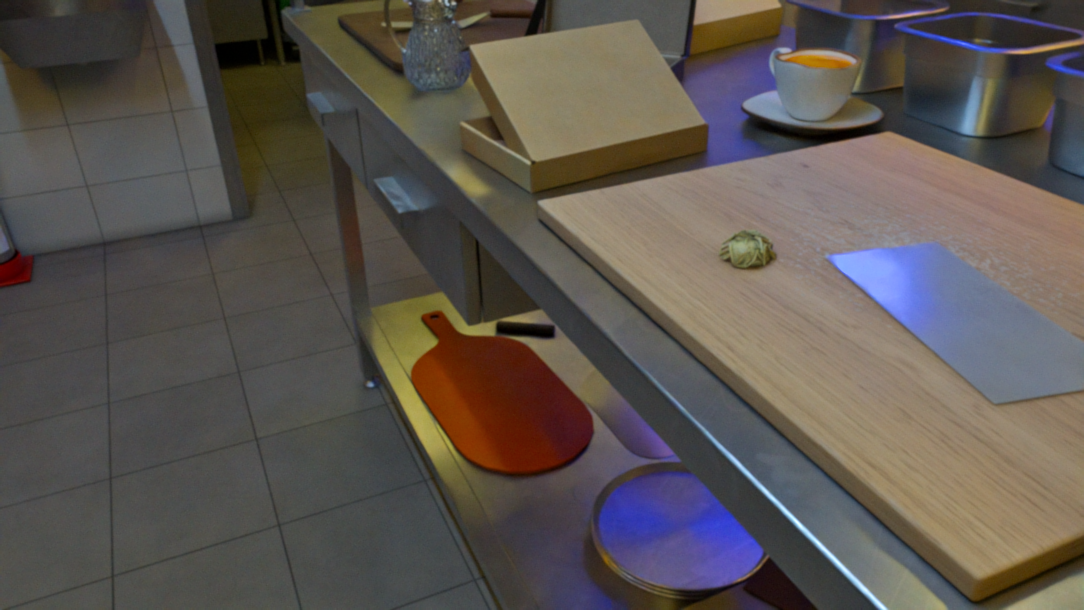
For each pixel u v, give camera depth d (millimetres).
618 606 1260
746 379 537
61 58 2389
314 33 1505
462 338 1896
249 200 3159
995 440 480
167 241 2865
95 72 2632
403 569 1595
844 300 618
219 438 1946
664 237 716
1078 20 1997
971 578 400
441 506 1738
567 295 672
